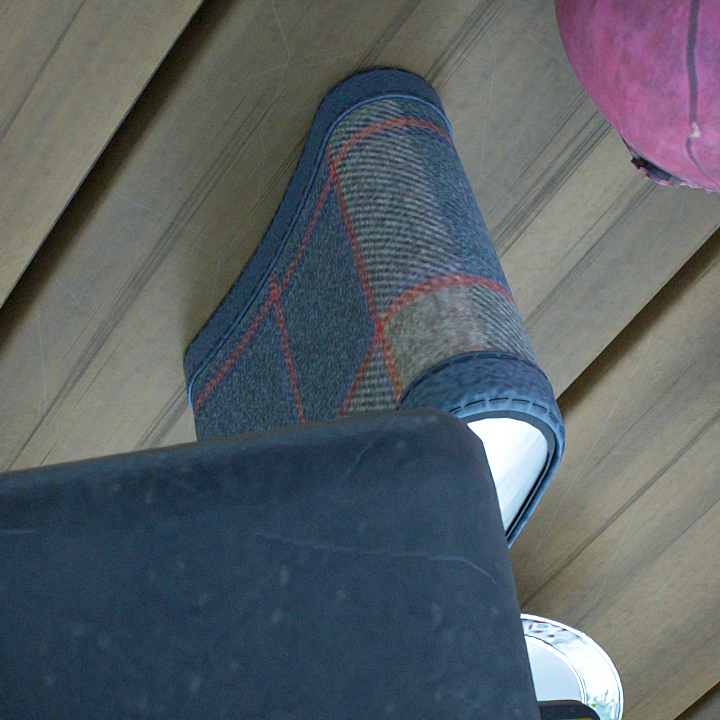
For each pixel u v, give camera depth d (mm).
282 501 60
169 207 323
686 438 402
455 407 242
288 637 58
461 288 260
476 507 60
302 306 305
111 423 363
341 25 300
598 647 411
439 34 305
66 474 62
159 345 349
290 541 59
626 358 379
